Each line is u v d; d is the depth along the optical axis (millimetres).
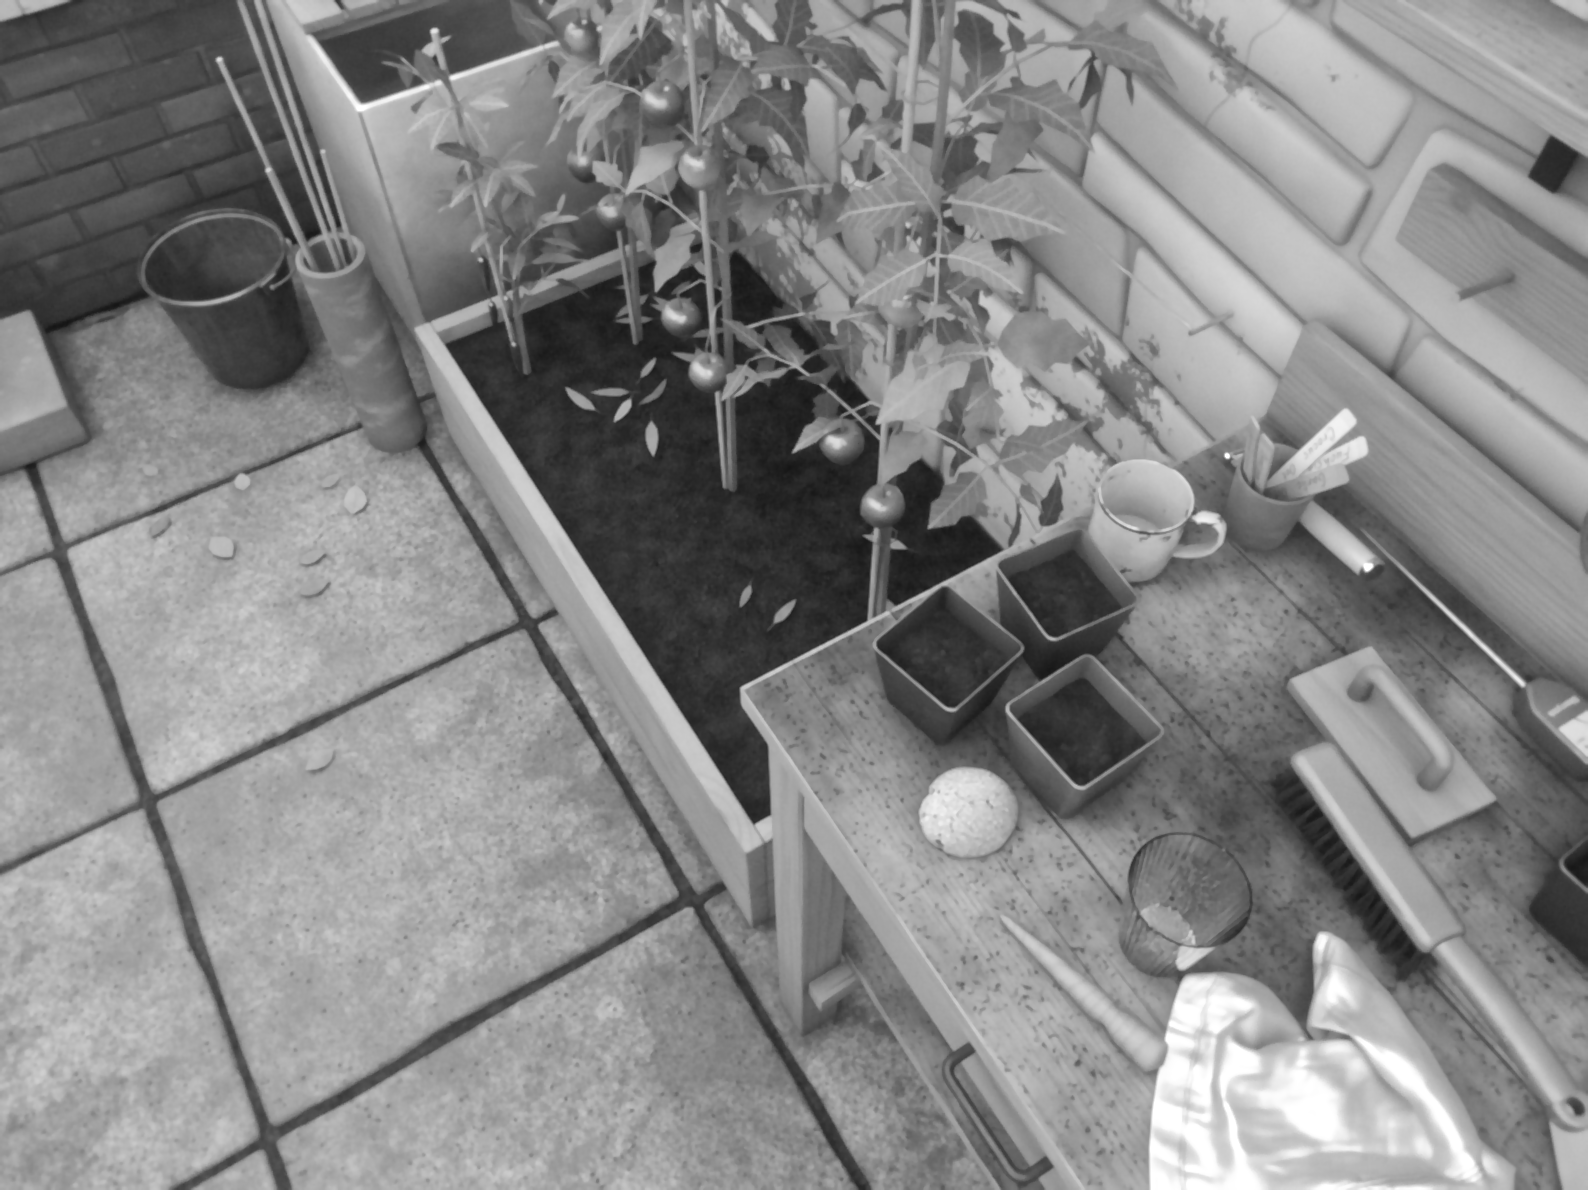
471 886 1911
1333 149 1124
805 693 1099
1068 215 1474
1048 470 1765
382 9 2136
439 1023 1796
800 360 1667
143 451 2413
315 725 2085
